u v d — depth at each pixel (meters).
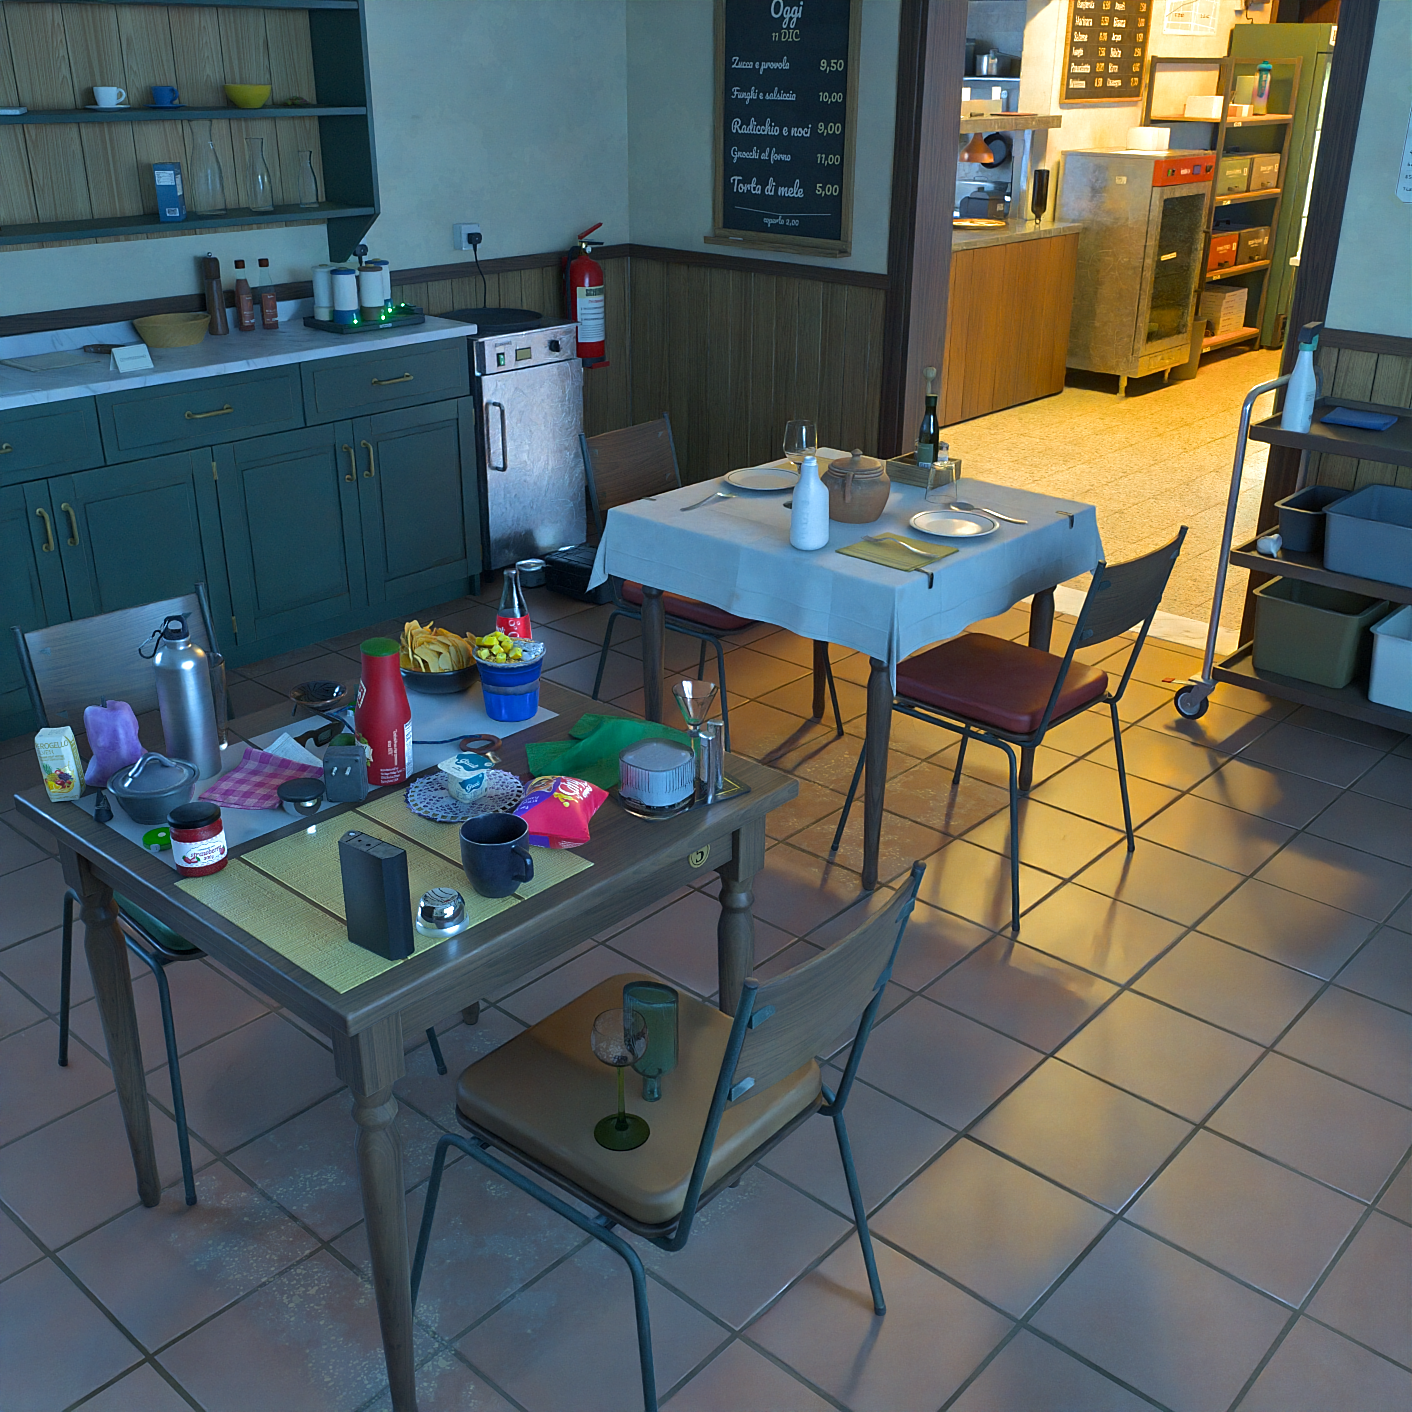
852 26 4.894
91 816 2.068
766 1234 2.385
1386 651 3.900
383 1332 1.934
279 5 4.244
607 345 5.936
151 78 4.282
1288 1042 2.861
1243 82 8.838
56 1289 2.265
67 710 2.592
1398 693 3.918
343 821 2.056
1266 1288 2.290
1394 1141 2.603
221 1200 2.444
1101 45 8.048
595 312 5.580
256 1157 2.539
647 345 5.968
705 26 5.317
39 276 4.212
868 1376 2.131
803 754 4.009
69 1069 2.753
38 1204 2.431
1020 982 3.037
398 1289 1.900
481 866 1.835
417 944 1.777
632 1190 1.820
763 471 3.736
